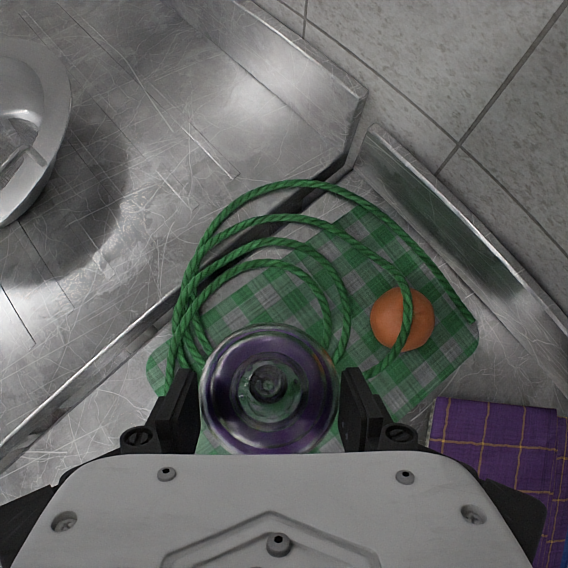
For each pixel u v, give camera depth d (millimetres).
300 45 350
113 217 405
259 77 447
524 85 216
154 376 364
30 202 394
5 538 75
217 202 412
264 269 395
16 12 491
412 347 341
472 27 216
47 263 390
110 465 78
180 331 357
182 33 476
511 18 190
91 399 357
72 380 362
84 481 72
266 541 61
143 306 382
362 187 422
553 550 317
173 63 461
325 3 300
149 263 393
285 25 364
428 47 256
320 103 389
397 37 271
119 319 378
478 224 329
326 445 353
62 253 393
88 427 350
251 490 72
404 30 261
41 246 394
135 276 389
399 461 81
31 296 380
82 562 53
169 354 354
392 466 79
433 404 360
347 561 56
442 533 61
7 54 371
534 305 322
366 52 309
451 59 248
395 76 304
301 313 384
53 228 400
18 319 372
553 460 334
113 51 464
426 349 378
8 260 389
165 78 455
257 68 435
